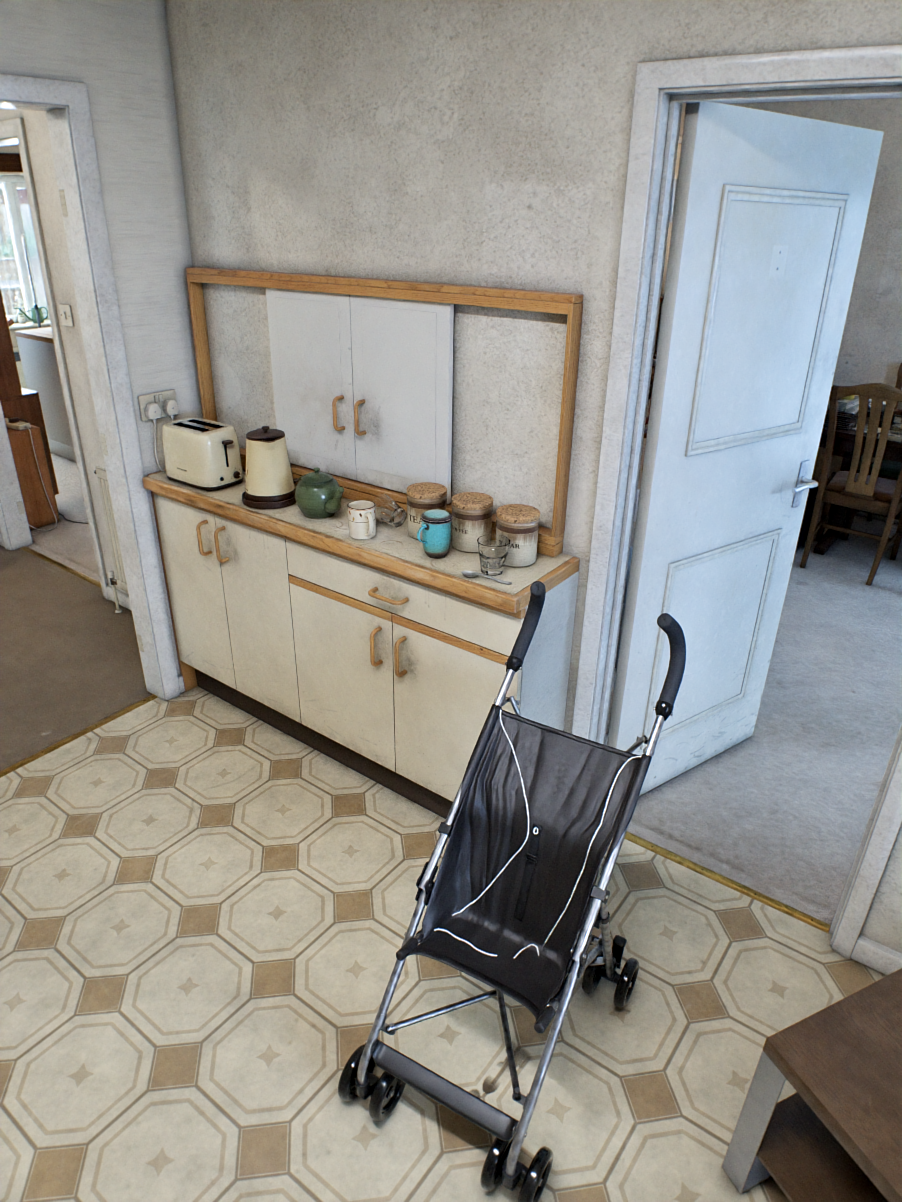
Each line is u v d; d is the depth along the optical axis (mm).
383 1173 1550
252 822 2469
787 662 3410
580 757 1663
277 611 2545
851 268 2164
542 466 2083
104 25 2177
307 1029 1836
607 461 1945
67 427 5860
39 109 2180
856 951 2004
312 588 2389
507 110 1790
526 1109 1447
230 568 2621
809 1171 1409
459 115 1866
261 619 2617
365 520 2177
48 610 3748
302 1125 1633
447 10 1787
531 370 2000
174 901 2175
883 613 3850
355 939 2074
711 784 2667
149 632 2944
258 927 2102
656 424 1962
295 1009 1883
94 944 2037
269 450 2363
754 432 2186
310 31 2029
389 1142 1606
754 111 1733
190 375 2757
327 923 2120
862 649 3522
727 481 2206
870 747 2861
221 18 2189
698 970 1997
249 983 1945
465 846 1716
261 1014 1868
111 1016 1850
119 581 3615
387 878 2270
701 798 2602
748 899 2211
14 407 4689
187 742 2835
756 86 1475
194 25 2257
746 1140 1463
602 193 1730
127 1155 1566
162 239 2522
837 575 4257
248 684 2813
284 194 2282
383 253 2146
